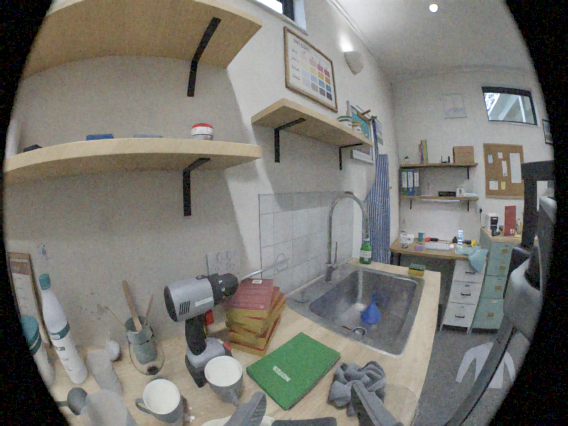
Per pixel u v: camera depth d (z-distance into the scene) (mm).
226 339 477
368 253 972
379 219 1242
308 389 298
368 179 1307
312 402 272
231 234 593
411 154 1955
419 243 1674
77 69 197
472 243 1130
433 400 524
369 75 1454
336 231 987
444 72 1349
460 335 904
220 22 343
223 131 566
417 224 1924
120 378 206
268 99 680
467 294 927
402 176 1917
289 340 468
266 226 676
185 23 312
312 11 886
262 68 656
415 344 339
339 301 823
